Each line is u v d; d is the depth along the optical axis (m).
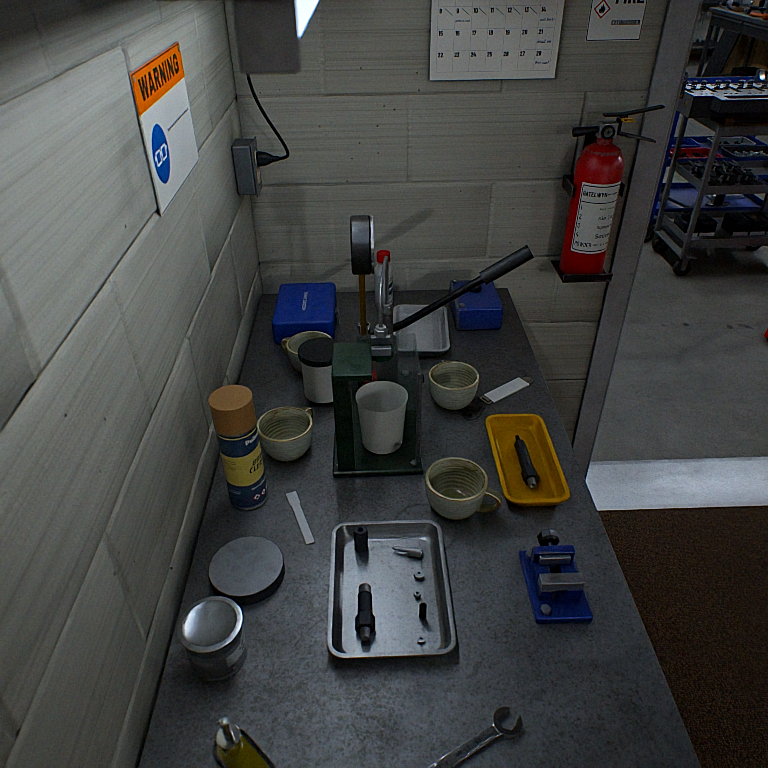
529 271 1.721
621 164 1.459
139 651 0.766
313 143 1.508
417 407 1.048
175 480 0.924
